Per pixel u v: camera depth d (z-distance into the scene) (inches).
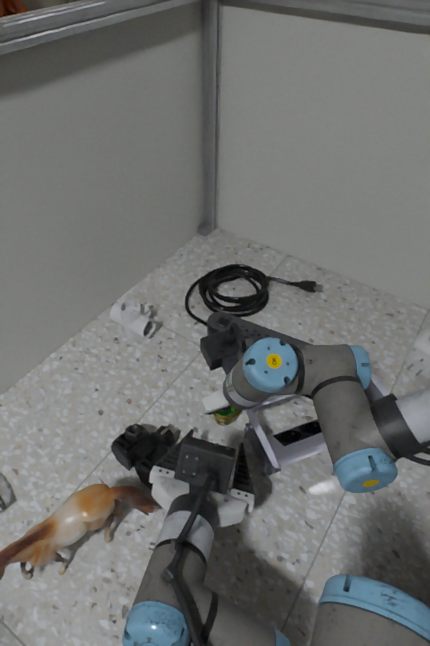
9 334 31.15
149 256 42.00
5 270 28.59
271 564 24.92
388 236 37.86
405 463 29.32
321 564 24.94
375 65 30.65
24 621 22.91
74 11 23.96
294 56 33.38
